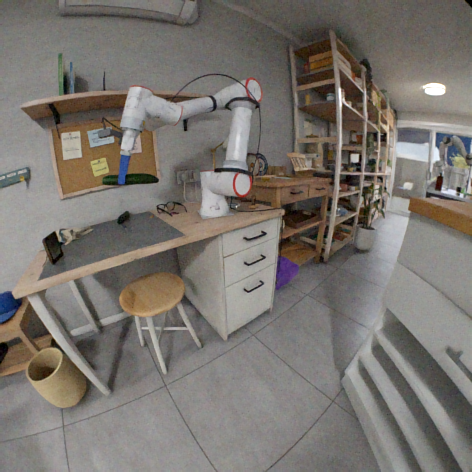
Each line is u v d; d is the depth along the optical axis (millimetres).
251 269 987
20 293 393
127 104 454
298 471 405
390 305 450
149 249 615
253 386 797
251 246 931
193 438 573
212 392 782
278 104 1476
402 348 433
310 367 847
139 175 585
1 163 578
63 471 330
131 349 1022
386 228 2608
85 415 602
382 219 3062
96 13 513
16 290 385
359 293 1323
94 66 677
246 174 754
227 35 986
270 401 713
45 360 664
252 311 1127
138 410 677
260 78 1280
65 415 572
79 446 456
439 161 1425
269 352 978
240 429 605
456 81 899
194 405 719
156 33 759
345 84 1363
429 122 2126
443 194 1155
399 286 418
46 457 354
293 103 1547
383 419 419
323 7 766
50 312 497
